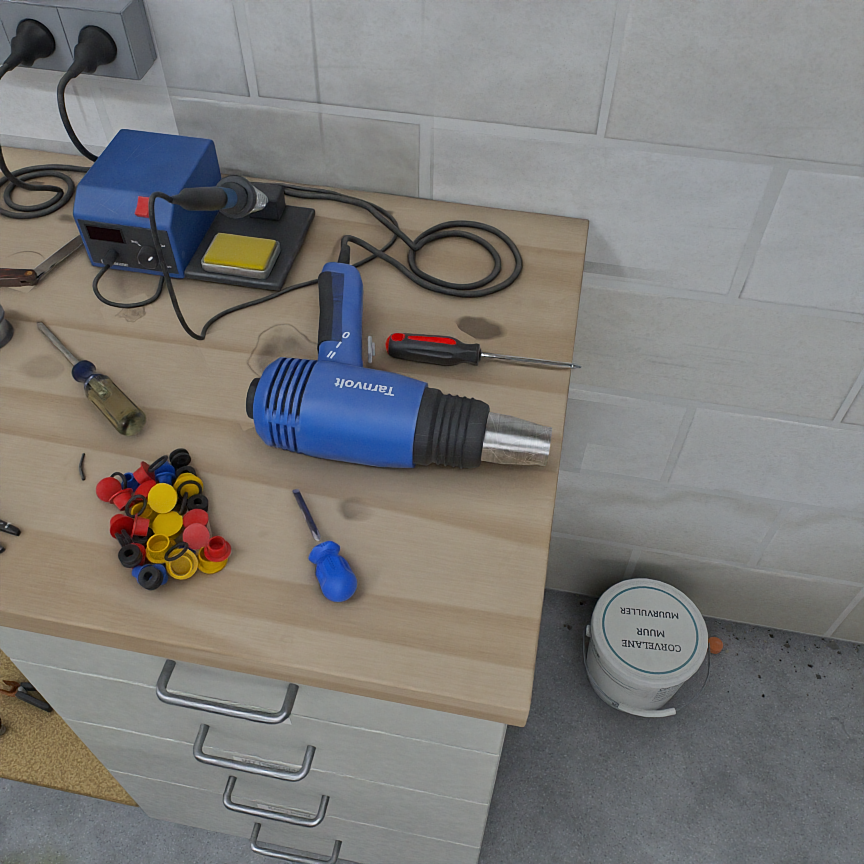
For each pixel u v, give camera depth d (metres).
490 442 0.736
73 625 0.682
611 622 1.477
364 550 0.725
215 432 0.806
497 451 0.738
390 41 0.904
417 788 0.955
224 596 0.696
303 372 0.747
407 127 0.978
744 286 1.058
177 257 0.913
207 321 0.901
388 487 0.767
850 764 1.499
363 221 1.012
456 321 0.905
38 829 1.418
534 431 0.739
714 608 1.646
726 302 1.084
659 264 1.058
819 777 1.484
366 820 1.101
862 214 0.953
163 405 0.826
